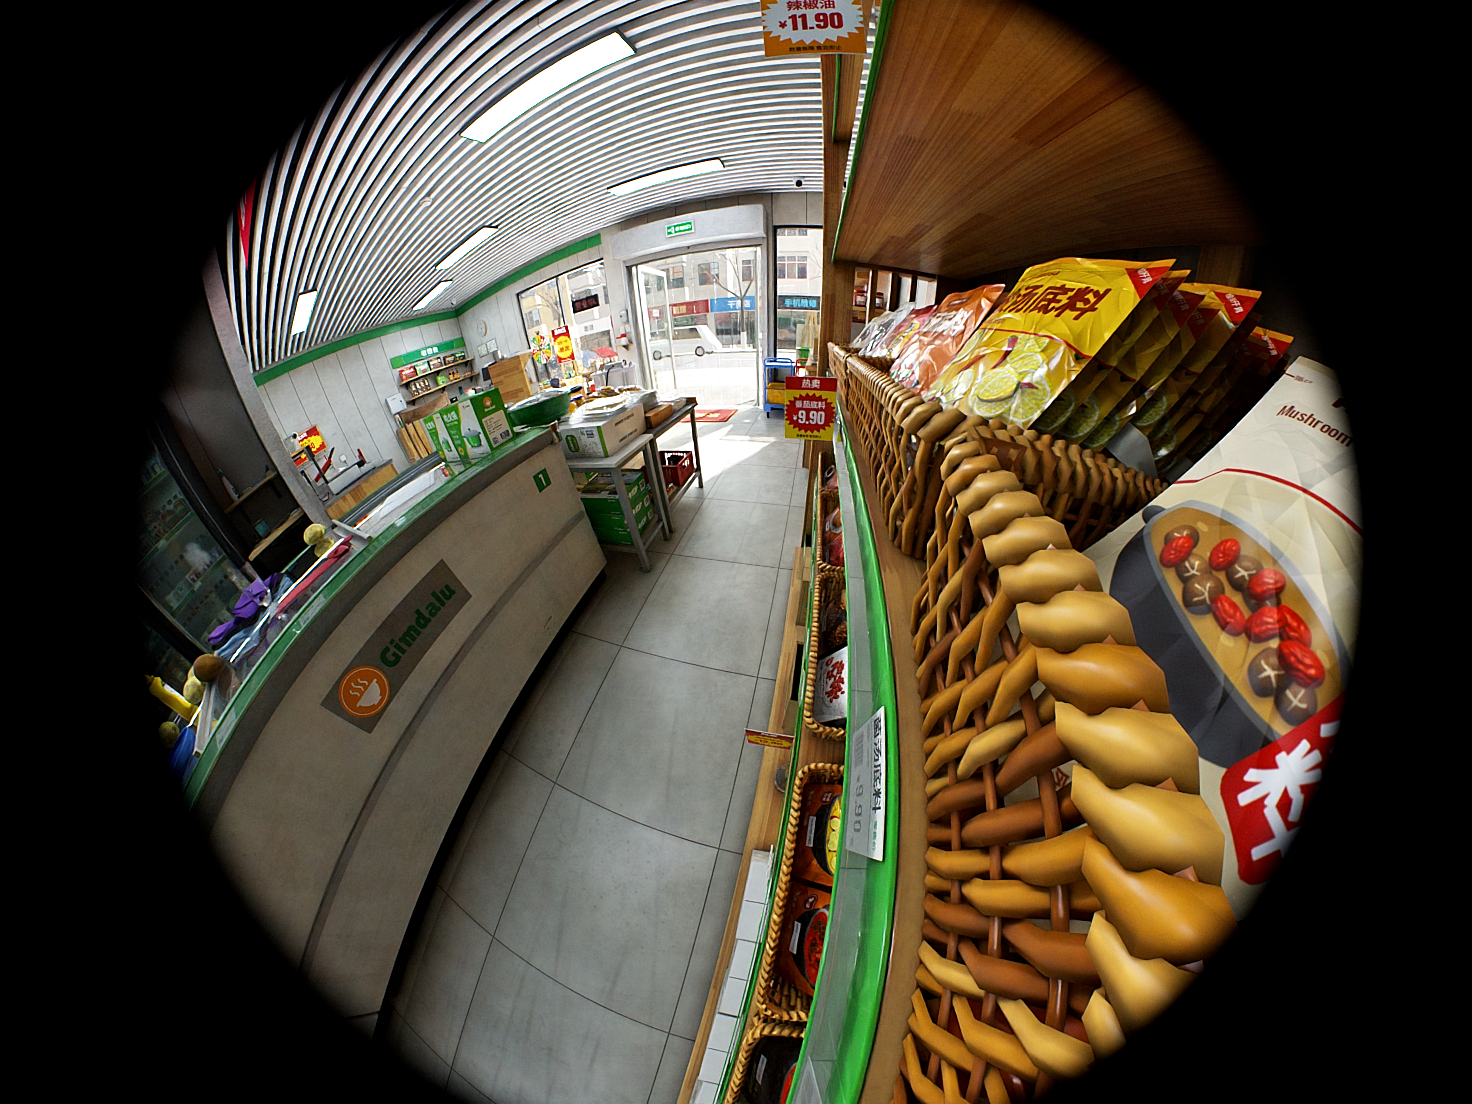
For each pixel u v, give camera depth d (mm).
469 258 1783
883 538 174
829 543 728
